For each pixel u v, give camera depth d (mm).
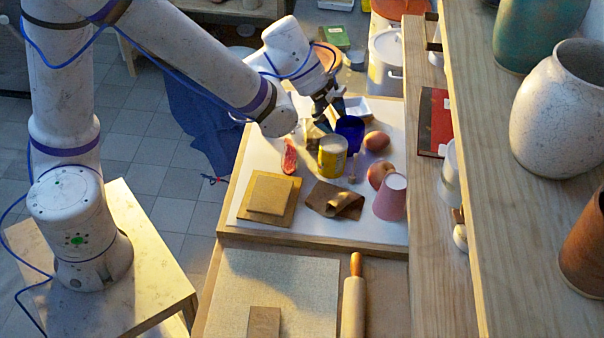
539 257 510
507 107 667
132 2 857
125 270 1308
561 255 487
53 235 1126
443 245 878
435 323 780
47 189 1132
